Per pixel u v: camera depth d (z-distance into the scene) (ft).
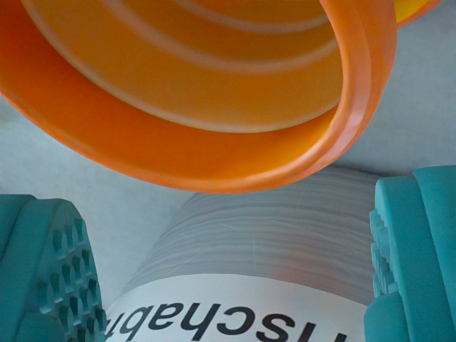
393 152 0.989
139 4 0.787
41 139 1.152
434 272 0.297
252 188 0.698
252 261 0.931
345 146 0.650
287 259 0.925
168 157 0.737
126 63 0.776
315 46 0.750
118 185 1.162
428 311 0.282
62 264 0.348
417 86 0.926
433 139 0.961
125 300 0.982
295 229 0.953
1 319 0.296
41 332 0.293
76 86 0.755
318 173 1.007
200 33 0.795
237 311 0.886
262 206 0.990
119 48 0.776
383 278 0.326
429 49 0.894
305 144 0.679
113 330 0.941
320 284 0.902
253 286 0.905
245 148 0.729
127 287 1.024
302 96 0.735
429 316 0.280
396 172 1.005
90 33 0.769
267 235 0.954
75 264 0.361
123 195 1.171
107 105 0.760
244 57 0.779
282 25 0.795
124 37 0.778
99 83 0.769
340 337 0.864
